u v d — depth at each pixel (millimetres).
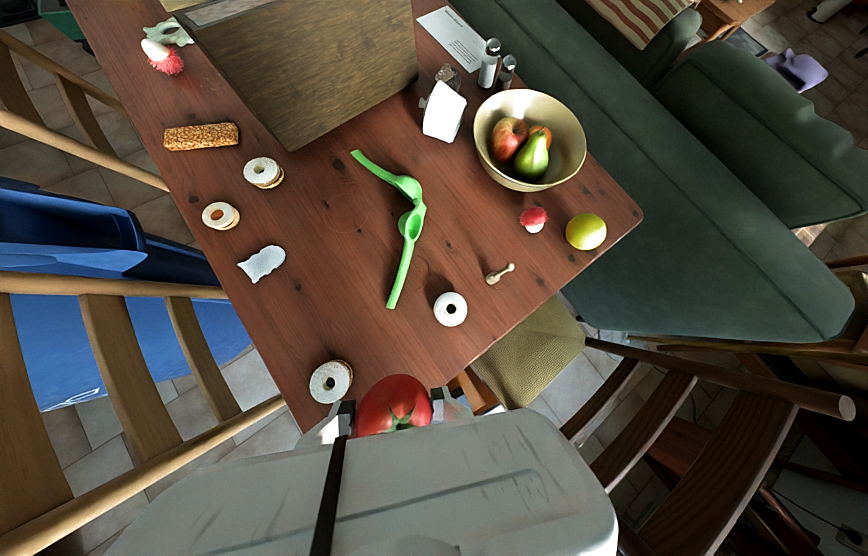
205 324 749
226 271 370
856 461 848
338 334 364
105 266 501
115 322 376
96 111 1197
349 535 82
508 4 558
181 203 389
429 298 393
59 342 445
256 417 466
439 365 368
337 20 334
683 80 508
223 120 437
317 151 441
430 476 101
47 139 443
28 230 420
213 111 439
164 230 1085
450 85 470
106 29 460
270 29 291
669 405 417
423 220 428
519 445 118
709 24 1374
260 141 434
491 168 391
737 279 475
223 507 88
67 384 500
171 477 865
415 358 367
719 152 524
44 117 1160
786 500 954
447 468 105
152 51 411
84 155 489
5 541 208
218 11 272
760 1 1358
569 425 510
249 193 406
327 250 395
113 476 849
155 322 608
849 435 870
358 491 95
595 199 482
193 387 944
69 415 879
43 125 461
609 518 81
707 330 590
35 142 1125
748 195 469
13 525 222
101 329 356
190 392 938
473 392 913
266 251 378
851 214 431
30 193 424
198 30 253
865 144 1793
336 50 356
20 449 249
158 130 418
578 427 490
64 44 1276
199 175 405
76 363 490
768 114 446
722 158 526
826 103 1871
